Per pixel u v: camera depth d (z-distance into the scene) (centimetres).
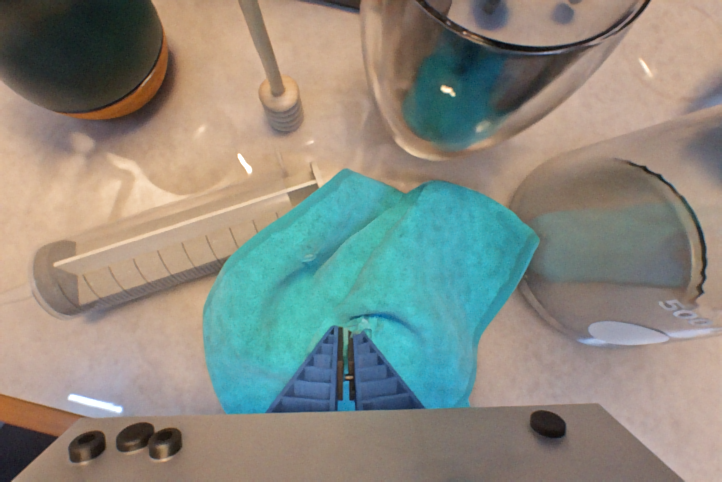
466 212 18.9
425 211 17.7
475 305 19.1
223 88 21.7
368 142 21.4
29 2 13.3
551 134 21.9
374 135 21.5
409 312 15.6
